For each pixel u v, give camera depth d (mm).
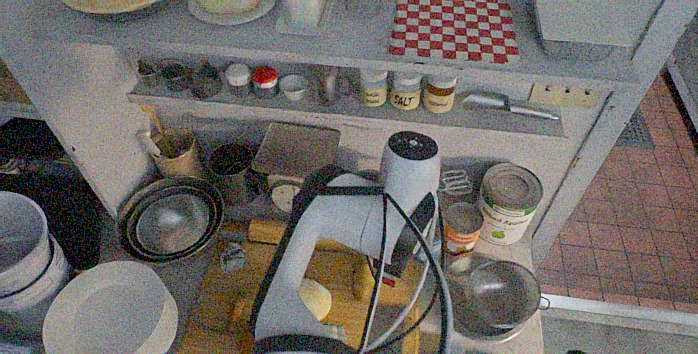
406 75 1055
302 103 1145
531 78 787
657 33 962
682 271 2157
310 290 1148
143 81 1172
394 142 621
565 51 786
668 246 2243
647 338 1956
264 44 834
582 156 1256
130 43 854
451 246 1285
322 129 1319
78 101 1067
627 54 816
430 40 829
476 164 1356
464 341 1157
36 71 937
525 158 1309
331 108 1134
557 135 1058
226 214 1402
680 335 1964
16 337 1163
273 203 1339
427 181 618
